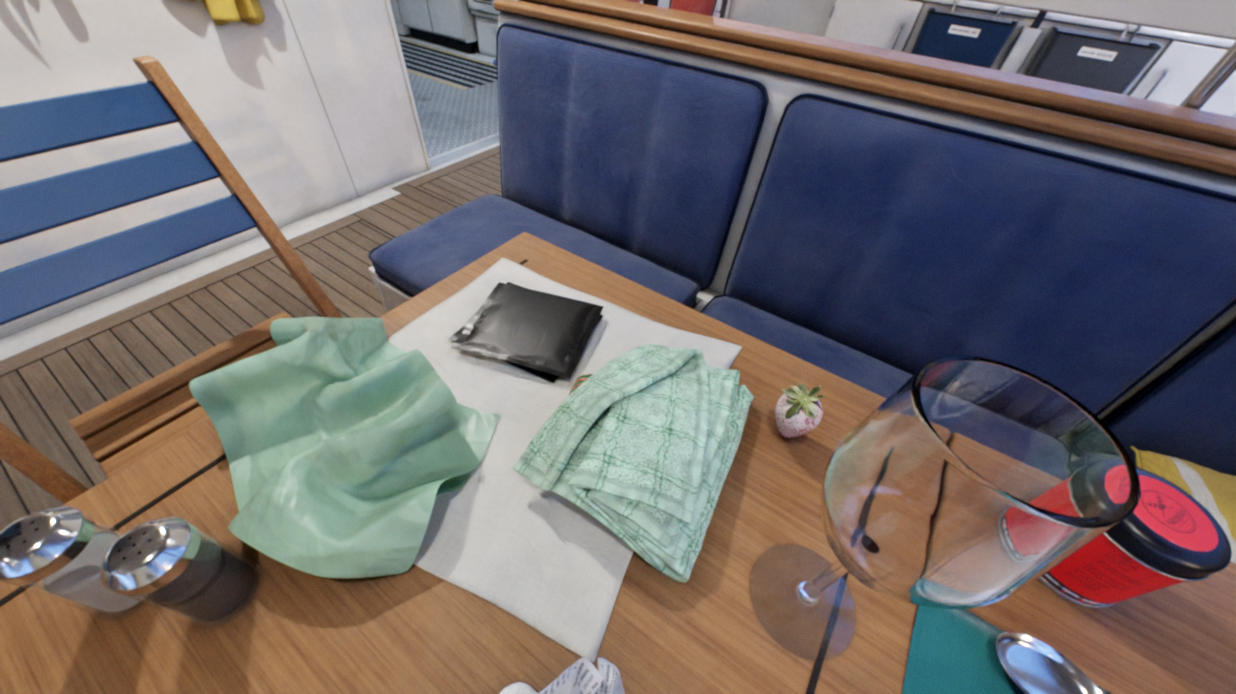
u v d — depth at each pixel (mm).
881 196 749
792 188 822
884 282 805
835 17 2283
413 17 4096
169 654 245
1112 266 626
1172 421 672
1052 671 261
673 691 248
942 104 668
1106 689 261
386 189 2138
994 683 259
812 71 739
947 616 283
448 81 3390
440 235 1035
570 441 306
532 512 315
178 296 1517
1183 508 261
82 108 578
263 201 1760
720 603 282
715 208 927
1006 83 661
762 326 880
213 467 325
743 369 427
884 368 814
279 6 1537
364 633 259
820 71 733
